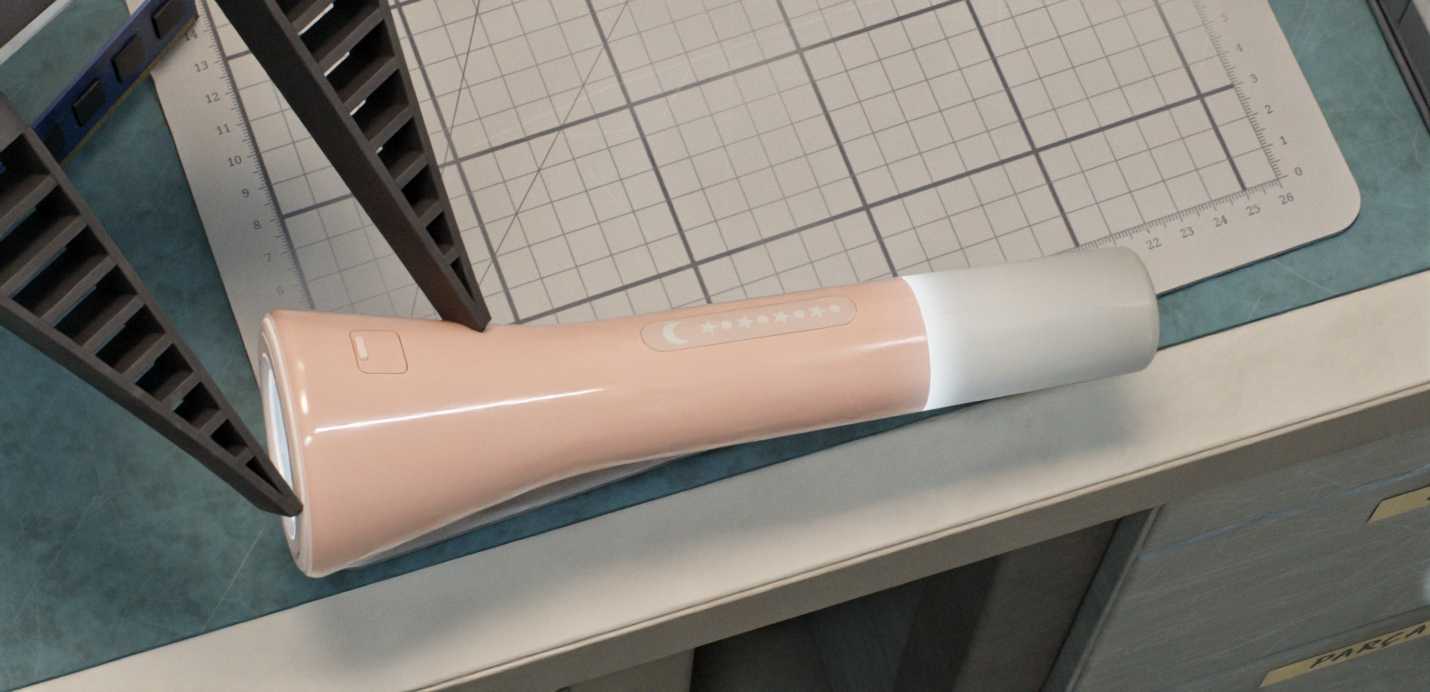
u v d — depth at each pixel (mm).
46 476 867
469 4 922
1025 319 833
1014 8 930
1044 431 887
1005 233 904
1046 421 889
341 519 783
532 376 801
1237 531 1085
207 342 883
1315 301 904
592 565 867
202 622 854
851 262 898
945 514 877
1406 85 930
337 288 888
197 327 885
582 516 870
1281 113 922
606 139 909
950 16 928
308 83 772
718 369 813
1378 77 931
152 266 891
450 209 794
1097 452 886
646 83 916
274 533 864
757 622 890
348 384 782
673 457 874
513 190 901
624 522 872
